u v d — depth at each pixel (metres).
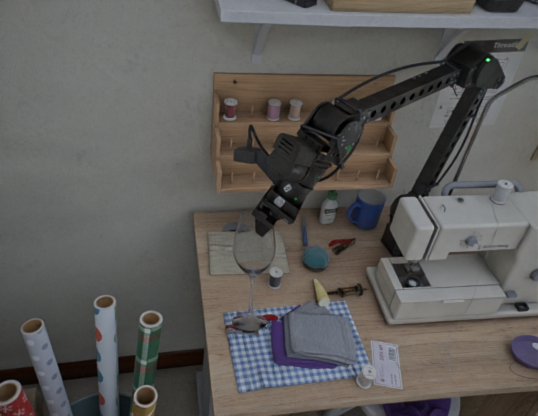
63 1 1.138
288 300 1.319
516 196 1.262
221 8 0.971
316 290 1.330
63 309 1.713
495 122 1.545
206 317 1.254
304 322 1.240
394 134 1.381
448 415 1.476
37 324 1.189
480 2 1.110
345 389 1.154
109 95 1.283
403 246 1.204
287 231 1.508
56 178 1.403
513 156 1.640
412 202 1.203
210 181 1.496
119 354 1.906
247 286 1.338
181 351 1.954
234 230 1.483
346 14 1.016
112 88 1.273
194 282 1.744
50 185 1.413
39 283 1.625
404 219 1.196
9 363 1.826
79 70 1.234
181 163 1.440
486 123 1.540
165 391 1.922
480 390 1.198
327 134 0.915
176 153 1.417
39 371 1.219
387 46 1.331
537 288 1.327
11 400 1.041
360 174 1.424
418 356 1.239
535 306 1.358
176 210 1.540
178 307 1.807
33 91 1.247
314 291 1.350
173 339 1.910
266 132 1.353
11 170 1.367
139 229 1.561
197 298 1.796
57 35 1.178
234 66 1.291
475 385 1.201
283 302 1.312
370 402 1.153
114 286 1.690
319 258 1.384
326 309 1.301
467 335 1.302
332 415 1.689
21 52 1.189
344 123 0.918
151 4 1.170
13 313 1.684
